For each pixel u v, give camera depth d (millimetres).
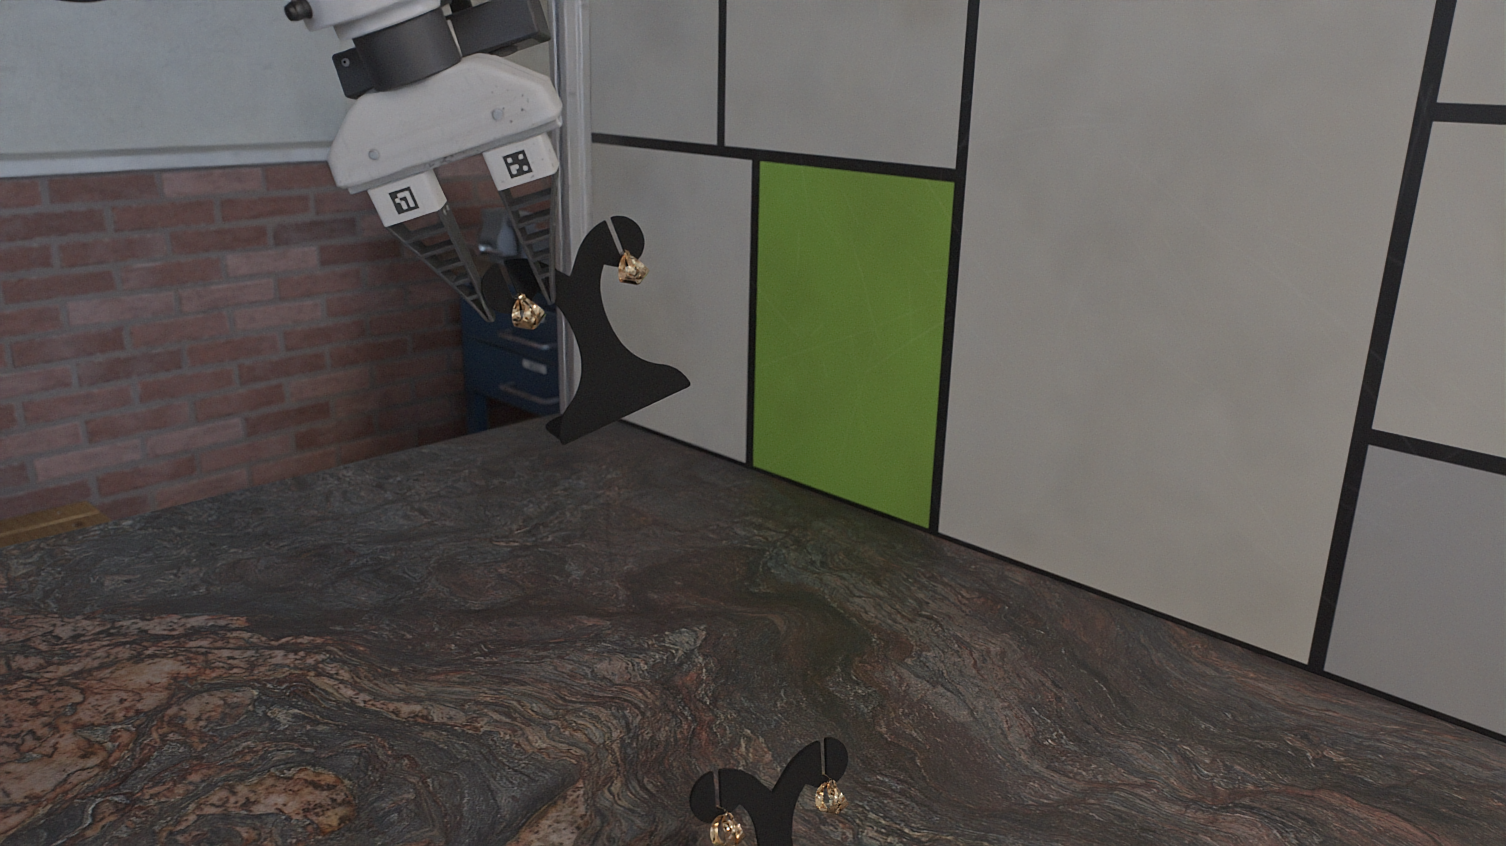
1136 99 1029
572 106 1550
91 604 1100
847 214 1292
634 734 910
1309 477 990
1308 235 950
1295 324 972
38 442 2373
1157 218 1038
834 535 1295
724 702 957
